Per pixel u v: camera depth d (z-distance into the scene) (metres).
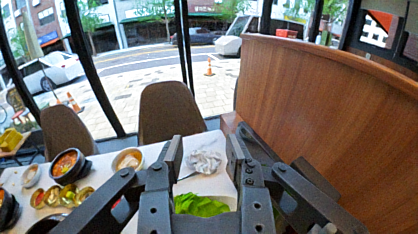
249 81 0.451
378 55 1.417
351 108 0.161
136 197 0.063
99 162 0.446
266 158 0.178
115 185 0.054
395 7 0.827
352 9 1.488
